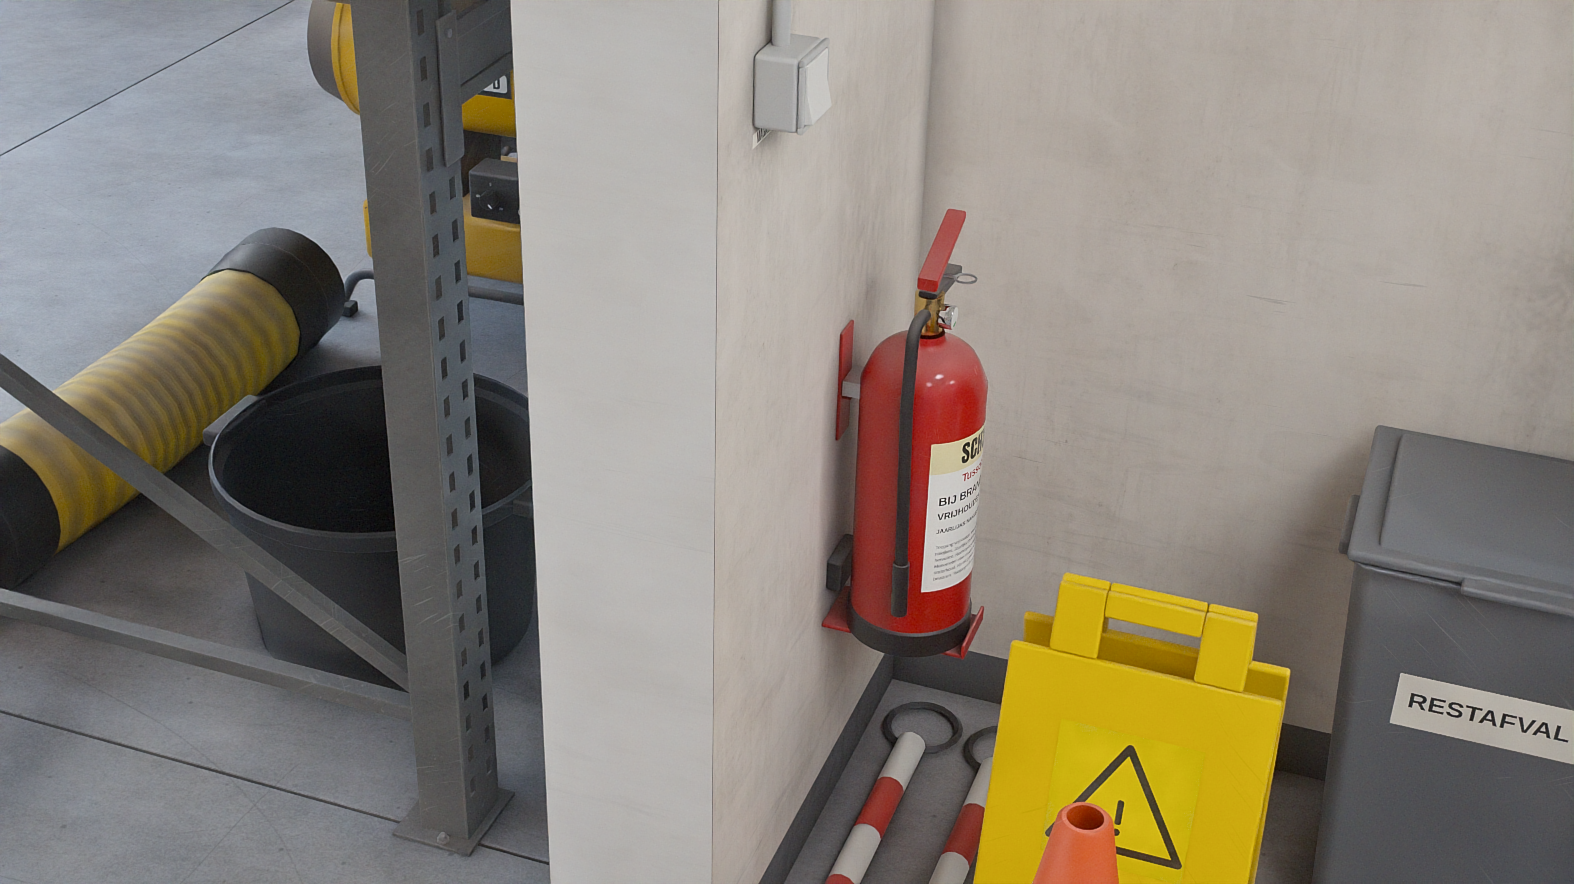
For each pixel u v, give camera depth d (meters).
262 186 4.371
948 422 2.247
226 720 2.780
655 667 2.104
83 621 2.679
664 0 1.740
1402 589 2.167
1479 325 2.356
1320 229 2.368
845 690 2.642
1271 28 2.277
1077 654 2.070
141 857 2.538
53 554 3.037
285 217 4.234
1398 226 2.334
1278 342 2.453
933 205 2.526
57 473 3.009
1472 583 2.115
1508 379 2.375
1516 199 2.273
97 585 3.052
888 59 2.256
